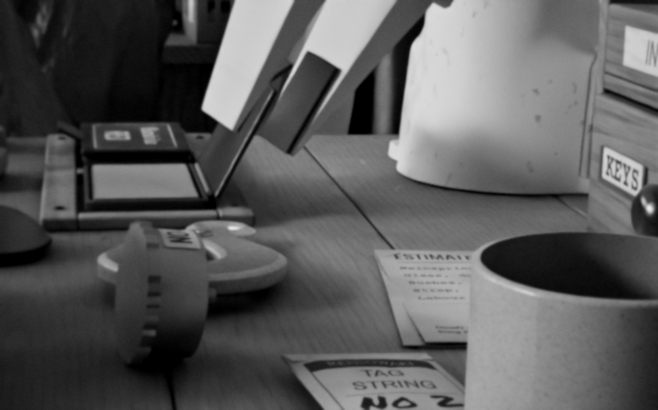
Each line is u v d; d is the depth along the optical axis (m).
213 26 1.973
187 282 0.523
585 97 0.871
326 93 0.446
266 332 0.586
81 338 0.569
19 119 1.160
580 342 0.371
